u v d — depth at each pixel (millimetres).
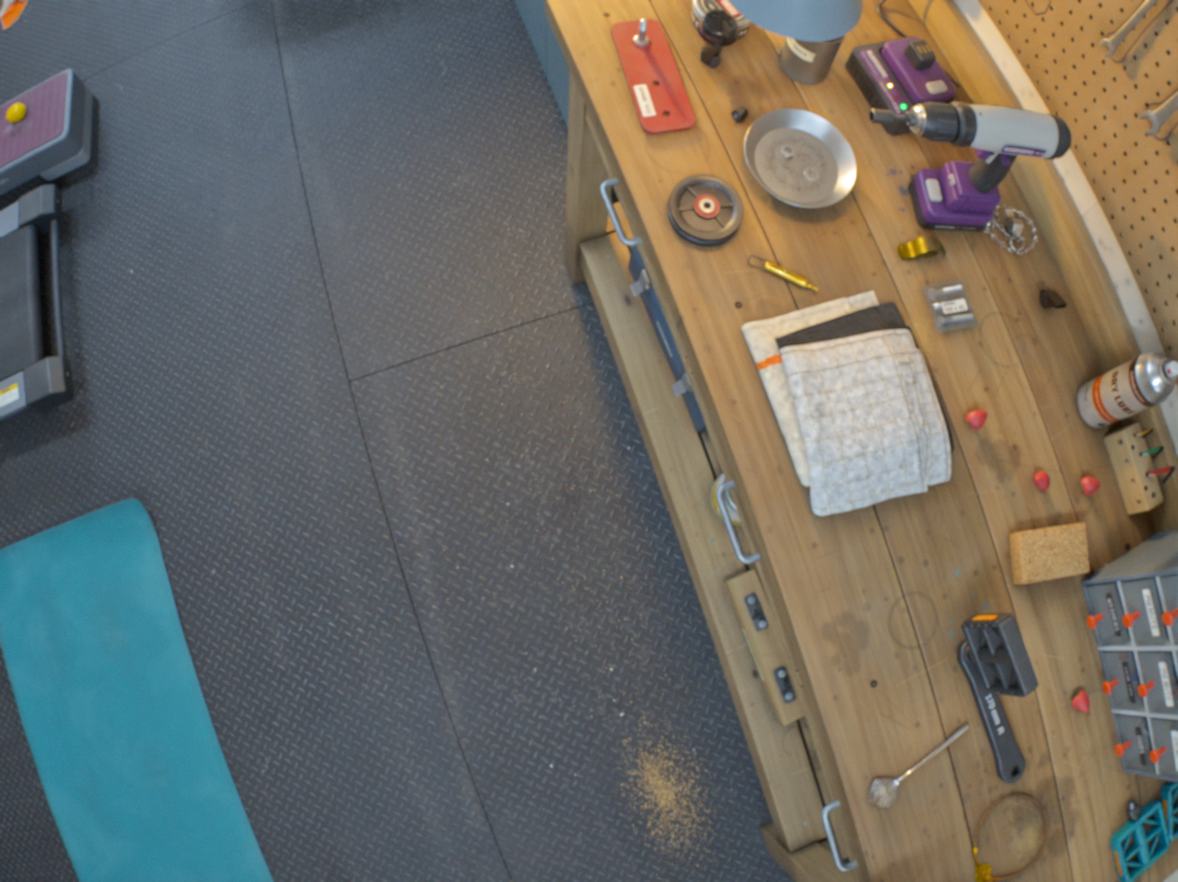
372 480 1772
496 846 1612
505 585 1734
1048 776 815
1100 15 685
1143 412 863
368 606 1714
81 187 1913
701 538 1533
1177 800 803
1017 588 864
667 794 1648
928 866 791
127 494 1742
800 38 602
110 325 1829
